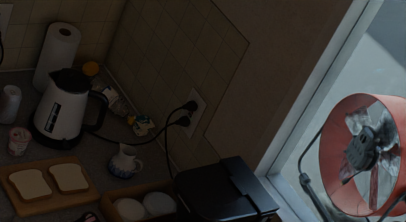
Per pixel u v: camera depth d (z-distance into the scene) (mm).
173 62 2487
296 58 2064
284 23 2086
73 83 2302
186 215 1951
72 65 2744
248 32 2203
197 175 2017
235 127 2291
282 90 2119
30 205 2141
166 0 2481
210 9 2313
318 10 1985
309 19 2012
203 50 2359
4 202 2138
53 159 2317
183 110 2463
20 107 2470
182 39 2436
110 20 2691
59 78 2301
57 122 2333
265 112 2182
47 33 2466
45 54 2489
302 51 2044
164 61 2525
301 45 2045
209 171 2048
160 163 2517
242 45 2217
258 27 2168
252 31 2189
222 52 2290
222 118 2334
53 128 2345
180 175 1991
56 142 2375
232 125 2301
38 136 2363
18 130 2284
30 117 2418
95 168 2382
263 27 2152
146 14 2578
